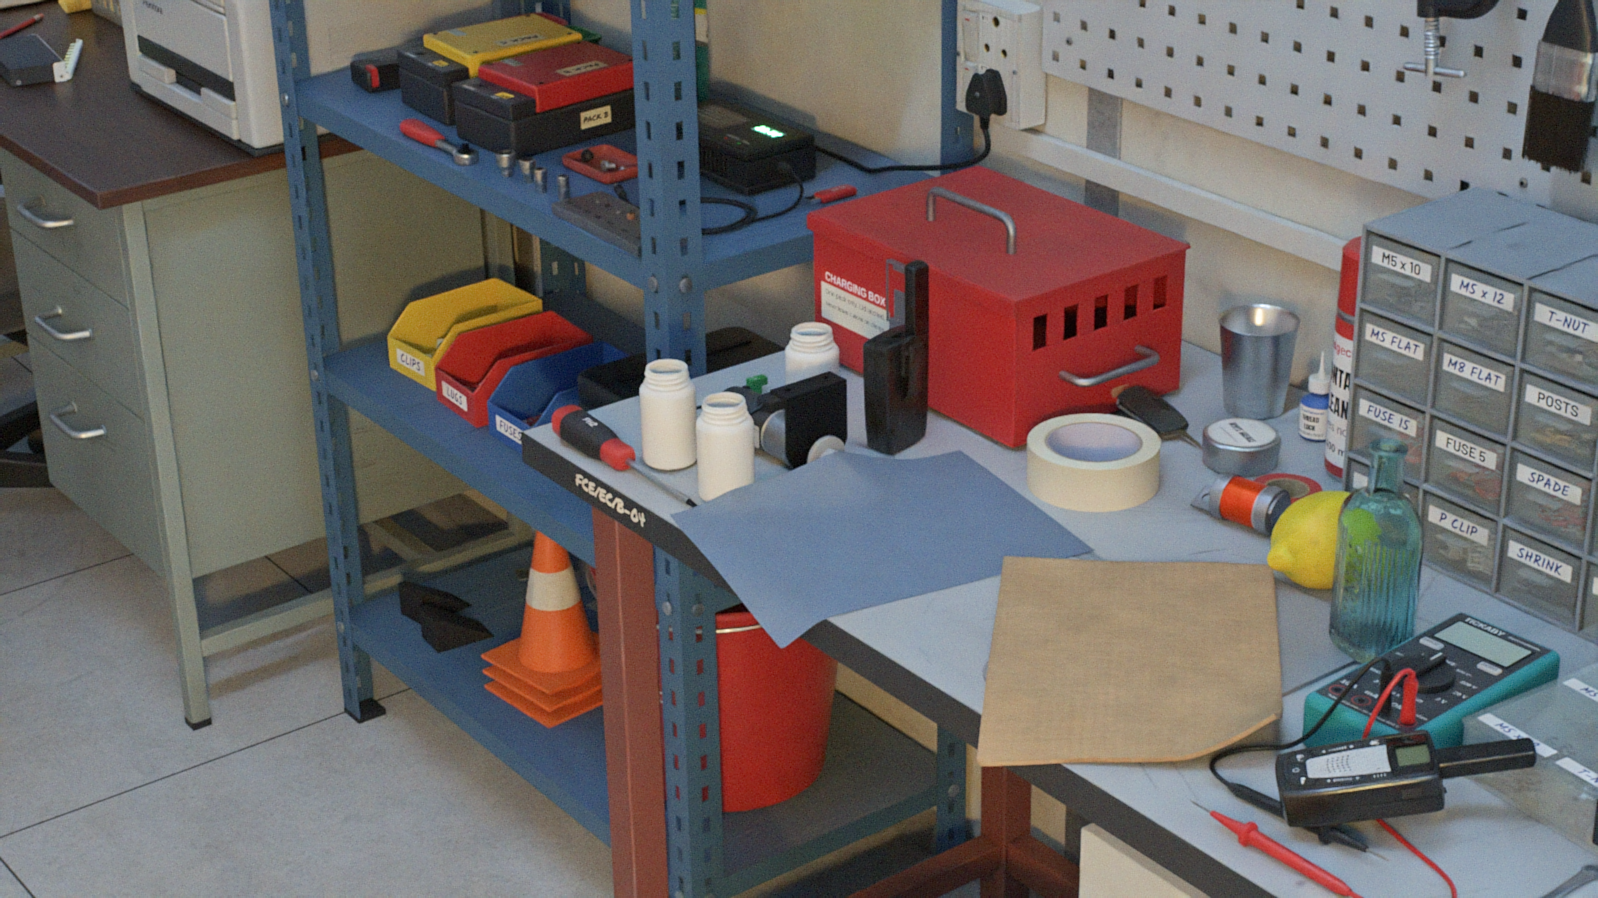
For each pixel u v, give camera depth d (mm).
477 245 3383
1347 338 2106
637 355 2846
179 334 3161
